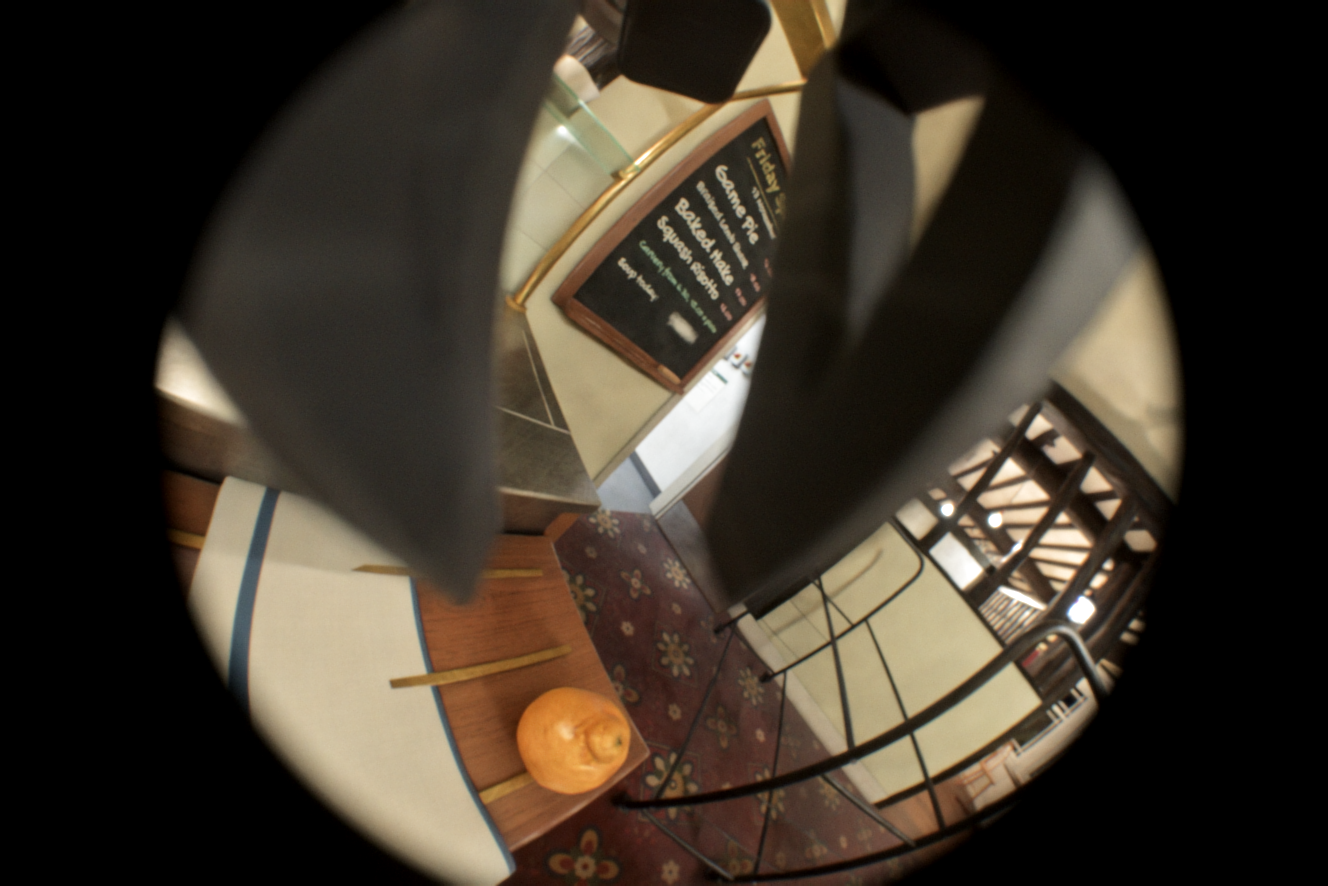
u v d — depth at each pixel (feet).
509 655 0.532
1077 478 2.646
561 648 0.642
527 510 0.836
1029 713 1.666
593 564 4.491
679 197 2.289
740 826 1.665
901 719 3.144
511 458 0.783
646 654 3.623
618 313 2.889
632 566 5.169
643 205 2.162
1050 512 2.915
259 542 0.230
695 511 6.633
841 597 4.866
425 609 0.466
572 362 3.053
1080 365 2.397
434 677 0.363
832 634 2.332
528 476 0.784
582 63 1.128
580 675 0.613
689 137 1.915
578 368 3.147
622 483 7.542
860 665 4.105
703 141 1.987
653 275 2.777
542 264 1.839
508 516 0.806
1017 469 6.295
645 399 4.064
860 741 3.347
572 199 1.901
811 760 3.165
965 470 9.791
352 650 0.276
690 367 4.024
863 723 3.512
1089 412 2.545
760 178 2.458
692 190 2.287
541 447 0.945
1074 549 4.415
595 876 0.748
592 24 0.574
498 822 0.199
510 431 0.873
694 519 6.580
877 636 4.165
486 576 0.656
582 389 3.375
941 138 2.182
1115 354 1.599
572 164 1.695
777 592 4.672
